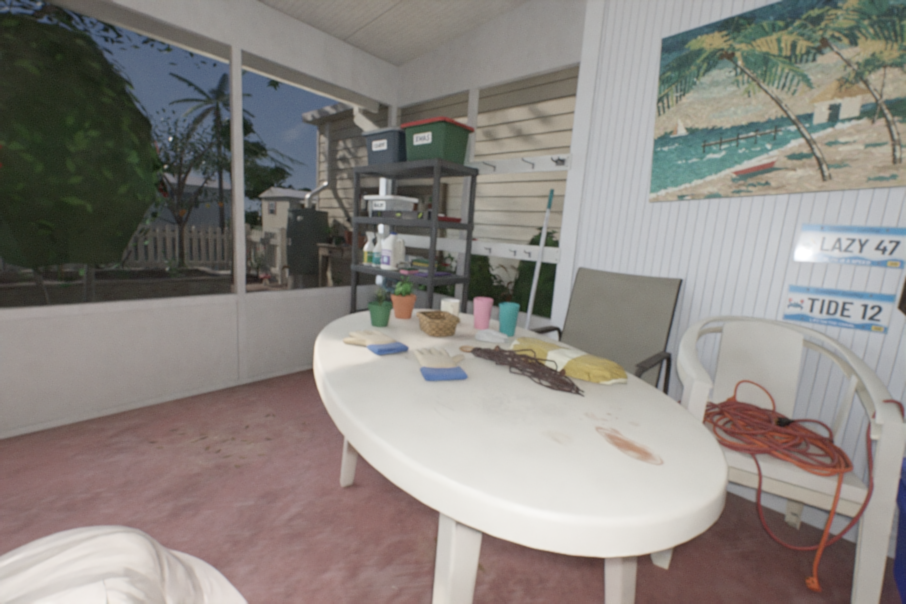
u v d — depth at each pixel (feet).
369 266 9.788
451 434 2.494
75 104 6.630
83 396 6.654
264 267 23.872
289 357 9.341
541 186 10.930
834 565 4.660
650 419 2.913
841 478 3.690
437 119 7.724
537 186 11.014
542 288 8.897
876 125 4.626
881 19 4.538
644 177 6.447
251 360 8.678
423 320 4.786
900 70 4.471
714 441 2.646
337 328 4.837
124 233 7.825
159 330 7.311
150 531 4.450
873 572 3.602
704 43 5.695
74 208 6.875
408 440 2.387
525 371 3.618
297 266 17.253
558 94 10.373
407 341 4.491
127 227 7.827
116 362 6.912
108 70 7.397
